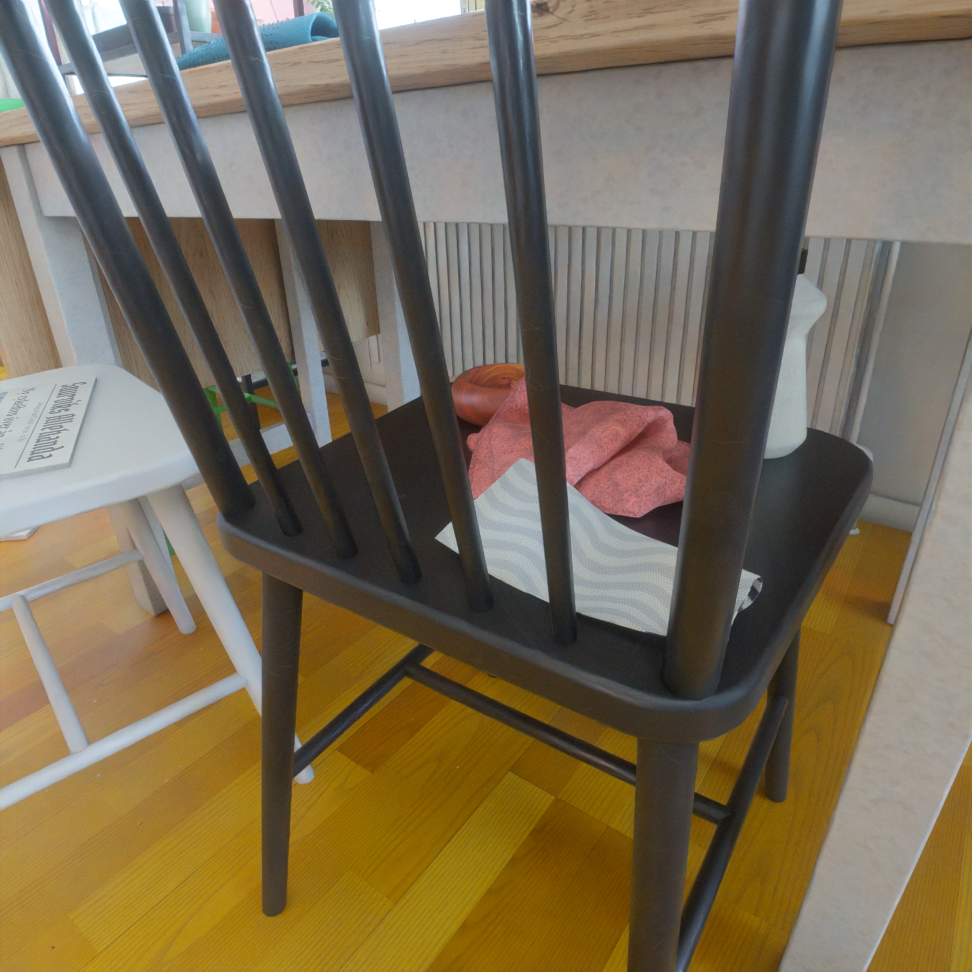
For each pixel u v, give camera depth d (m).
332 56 0.395
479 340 1.601
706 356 0.204
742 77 0.156
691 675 0.286
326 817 0.754
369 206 0.500
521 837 0.724
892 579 1.128
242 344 1.233
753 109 0.158
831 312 1.125
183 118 0.265
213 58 0.476
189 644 1.038
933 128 0.288
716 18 0.271
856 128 0.305
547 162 0.403
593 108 0.374
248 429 0.389
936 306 1.111
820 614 1.051
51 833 0.740
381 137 0.216
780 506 0.450
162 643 1.042
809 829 0.717
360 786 0.791
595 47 0.305
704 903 0.478
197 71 0.470
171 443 0.591
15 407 0.686
